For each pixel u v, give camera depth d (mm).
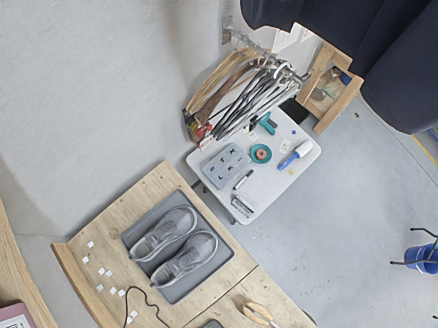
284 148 1062
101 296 706
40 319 179
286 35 840
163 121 754
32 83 315
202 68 666
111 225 798
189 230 761
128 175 864
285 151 1057
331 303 1429
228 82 629
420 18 123
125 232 769
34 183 492
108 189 826
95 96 458
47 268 591
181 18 449
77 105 437
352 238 1591
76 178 624
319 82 1815
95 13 306
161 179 856
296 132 1091
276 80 622
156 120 719
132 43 418
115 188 862
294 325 664
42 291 499
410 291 1396
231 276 734
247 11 264
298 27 847
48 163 488
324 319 1389
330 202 1698
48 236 716
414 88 167
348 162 1810
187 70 625
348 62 1179
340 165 1802
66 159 532
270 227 1650
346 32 237
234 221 1500
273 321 673
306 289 1480
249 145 1070
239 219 957
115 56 414
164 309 696
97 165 661
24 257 525
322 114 1724
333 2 220
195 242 721
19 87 299
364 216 1646
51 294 524
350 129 1921
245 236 1633
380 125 1938
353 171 1781
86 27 315
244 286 721
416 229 1505
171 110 736
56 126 431
